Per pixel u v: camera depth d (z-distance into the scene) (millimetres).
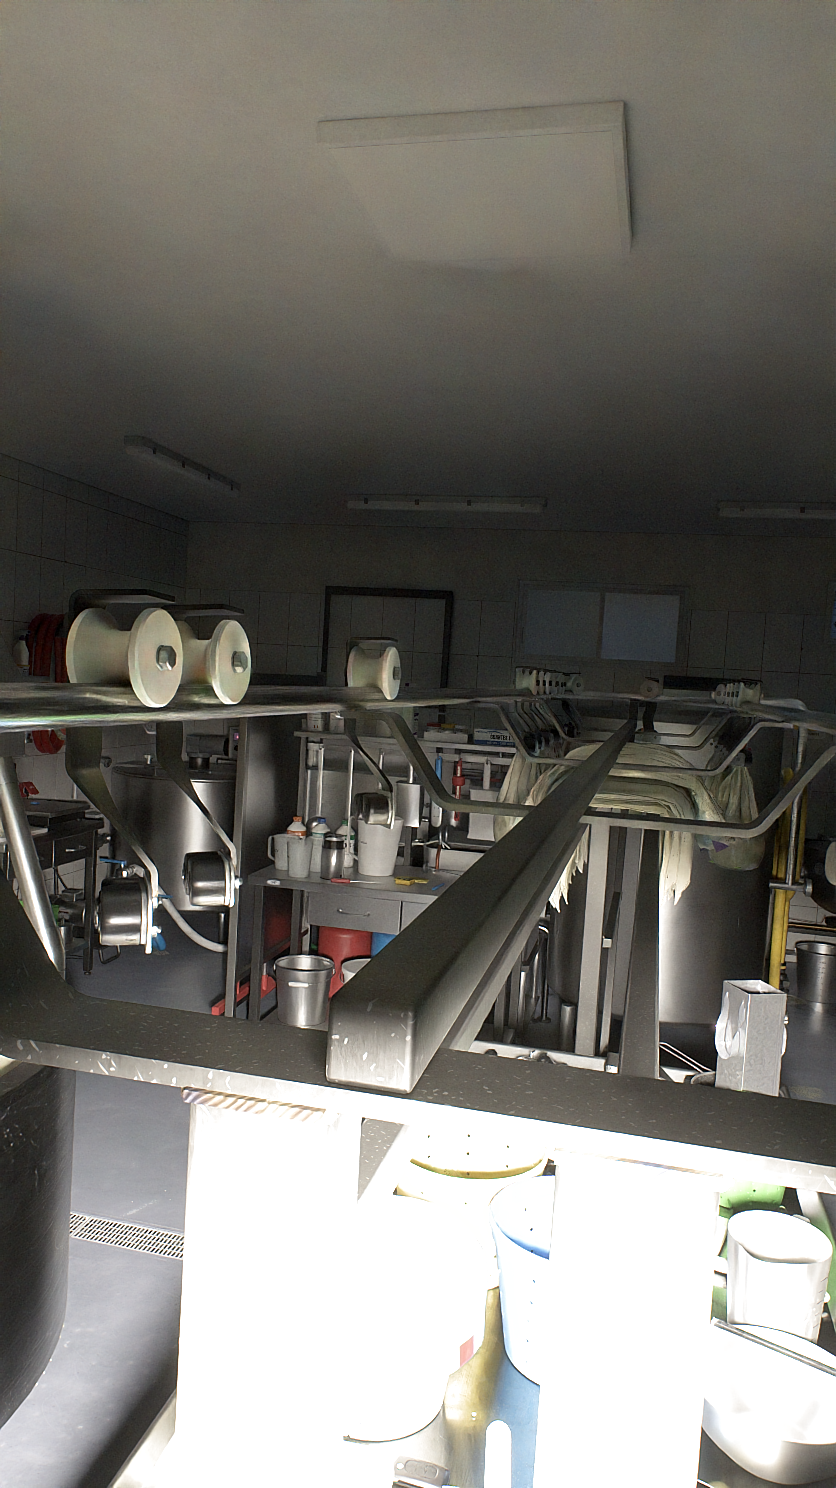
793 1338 1415
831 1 1610
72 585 6476
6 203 2515
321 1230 343
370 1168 479
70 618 659
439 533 7504
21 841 2904
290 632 7811
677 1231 313
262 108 2017
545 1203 1619
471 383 3807
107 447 5366
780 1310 1446
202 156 2223
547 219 2325
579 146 2002
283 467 5618
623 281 2767
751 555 7007
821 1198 1949
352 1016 333
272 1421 348
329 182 2307
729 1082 2210
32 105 2057
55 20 1777
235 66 1881
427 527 7523
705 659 7112
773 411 3938
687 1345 314
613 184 2145
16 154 2264
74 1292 2934
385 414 4338
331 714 4827
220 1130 348
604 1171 315
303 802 5002
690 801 1917
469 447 4861
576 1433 324
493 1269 1648
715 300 2862
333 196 2373
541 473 5363
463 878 544
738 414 4010
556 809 869
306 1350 345
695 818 2007
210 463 5629
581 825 1705
